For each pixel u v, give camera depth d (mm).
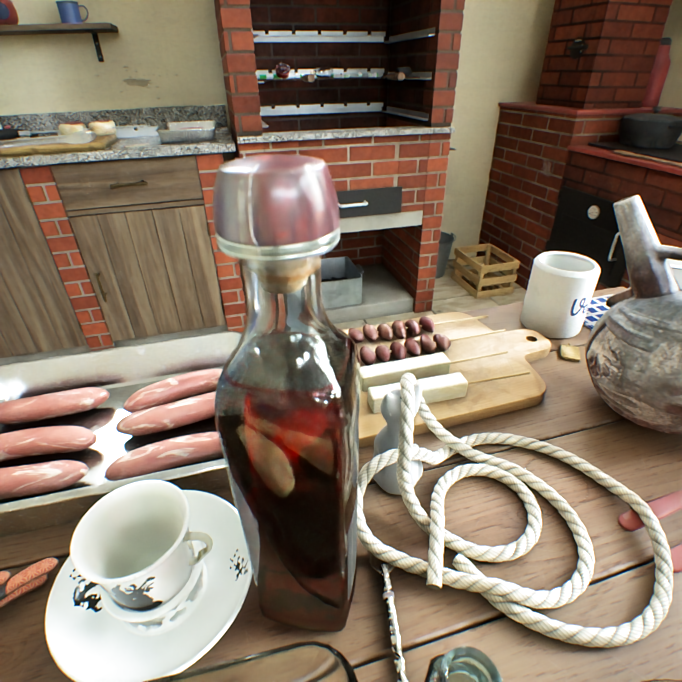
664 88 2114
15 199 1484
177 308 1866
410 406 335
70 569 307
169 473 354
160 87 1916
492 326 646
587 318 655
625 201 411
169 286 1805
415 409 353
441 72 1636
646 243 411
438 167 1834
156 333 1900
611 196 1778
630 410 435
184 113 1978
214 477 380
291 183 143
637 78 1949
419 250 2031
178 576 279
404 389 344
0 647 285
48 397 466
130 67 1847
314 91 2010
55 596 289
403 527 363
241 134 1562
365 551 345
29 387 504
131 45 1808
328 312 2088
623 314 428
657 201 1584
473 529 360
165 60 1869
